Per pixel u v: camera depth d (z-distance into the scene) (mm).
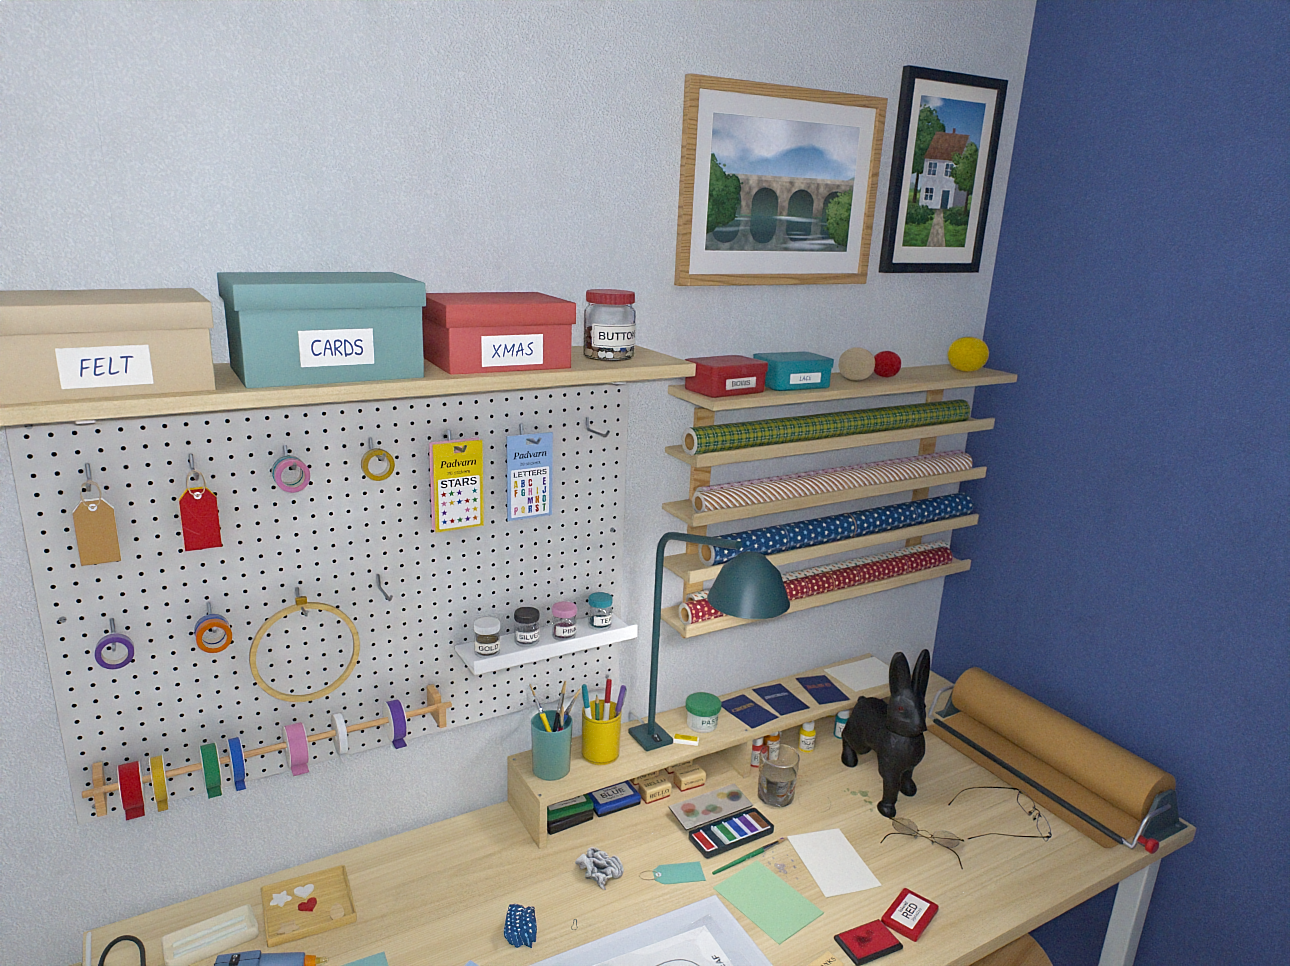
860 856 1570
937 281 1872
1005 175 1883
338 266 1269
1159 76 1600
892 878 1521
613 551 1607
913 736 1643
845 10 1568
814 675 1968
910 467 1850
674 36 1423
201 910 1393
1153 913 1806
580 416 1493
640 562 1692
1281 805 1571
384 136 1250
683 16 1421
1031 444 1919
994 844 1614
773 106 1539
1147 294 1665
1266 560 1544
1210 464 1605
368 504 1352
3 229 1067
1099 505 1800
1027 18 1787
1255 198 1491
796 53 1544
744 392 1548
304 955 1185
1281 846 1580
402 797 1577
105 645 1181
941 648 2209
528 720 1667
